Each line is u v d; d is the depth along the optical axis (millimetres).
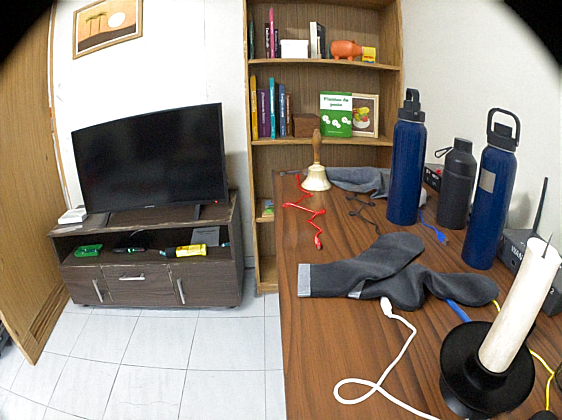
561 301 325
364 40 1210
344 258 525
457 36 628
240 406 1047
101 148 1130
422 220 642
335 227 625
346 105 1225
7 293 956
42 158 1262
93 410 947
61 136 1355
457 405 252
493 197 407
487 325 304
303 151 1516
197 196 1280
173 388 1104
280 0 1062
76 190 1540
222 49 1229
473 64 606
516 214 568
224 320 1463
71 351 1210
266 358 1258
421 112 507
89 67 1175
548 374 254
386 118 1327
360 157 1538
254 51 1219
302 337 374
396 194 601
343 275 452
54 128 1321
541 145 435
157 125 1109
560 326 319
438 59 784
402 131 533
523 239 461
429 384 293
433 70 839
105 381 1091
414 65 968
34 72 987
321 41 1163
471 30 548
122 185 1228
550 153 410
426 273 392
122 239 1471
